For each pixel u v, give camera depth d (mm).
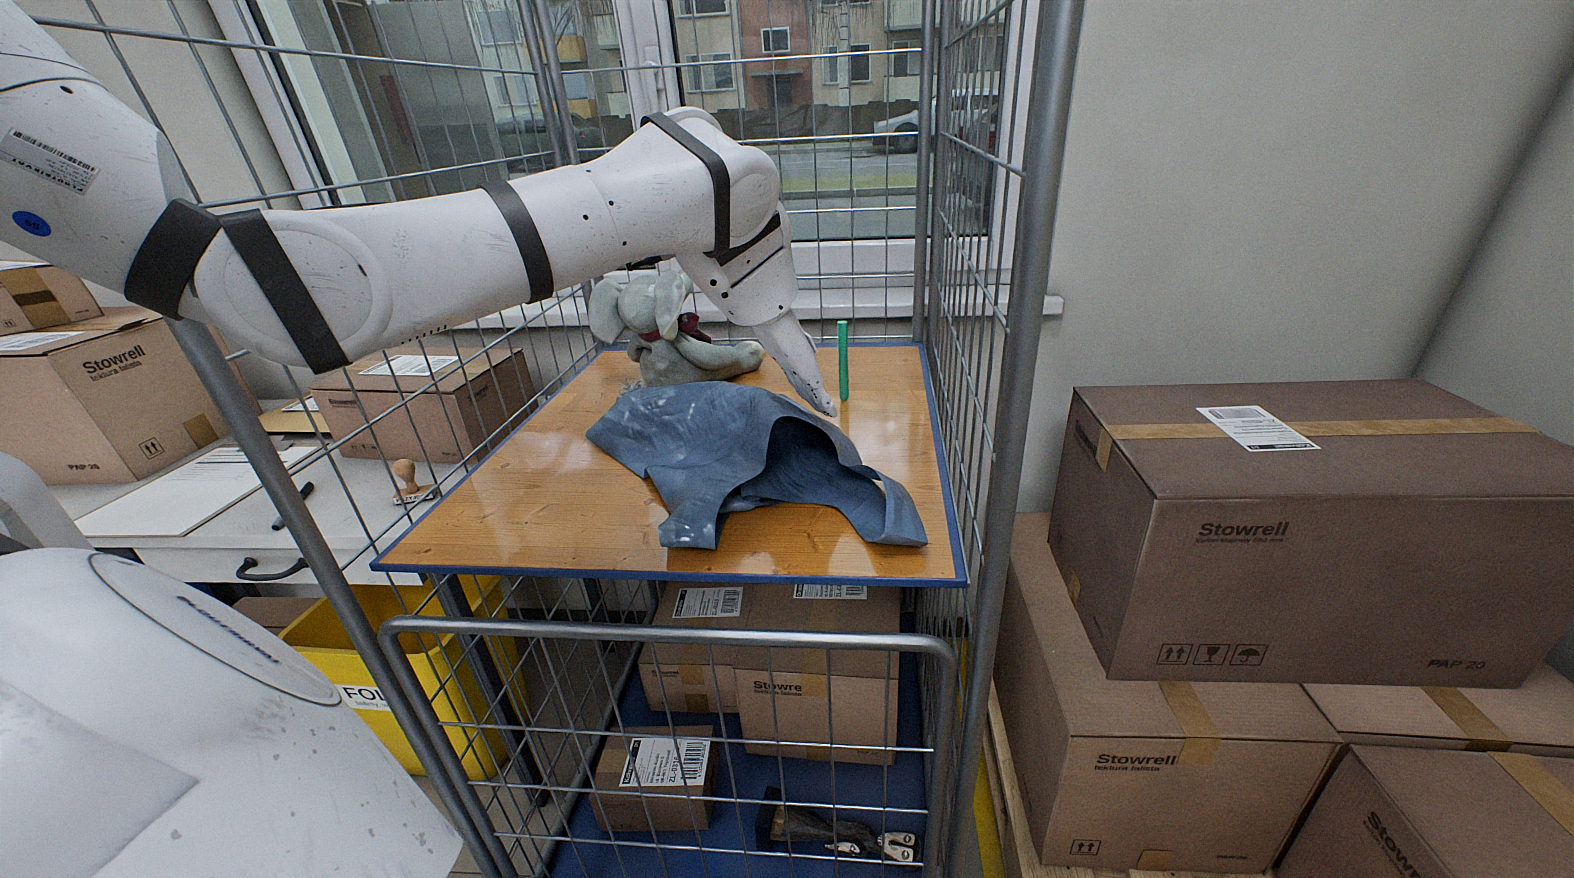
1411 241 1183
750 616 1279
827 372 1116
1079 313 1297
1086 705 963
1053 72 379
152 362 1219
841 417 956
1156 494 832
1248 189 1160
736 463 752
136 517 1068
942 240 1036
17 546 155
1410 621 903
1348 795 891
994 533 550
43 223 314
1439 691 954
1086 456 1080
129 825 120
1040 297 446
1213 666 971
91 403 1122
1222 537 853
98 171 315
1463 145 1105
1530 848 767
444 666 1245
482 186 427
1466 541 832
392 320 388
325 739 141
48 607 118
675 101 1232
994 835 1281
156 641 123
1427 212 1158
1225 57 1066
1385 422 966
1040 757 1073
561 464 872
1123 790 977
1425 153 1114
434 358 1254
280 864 124
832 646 637
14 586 120
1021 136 1211
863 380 1076
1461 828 787
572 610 1835
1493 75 1056
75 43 1209
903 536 645
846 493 769
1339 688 966
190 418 1282
